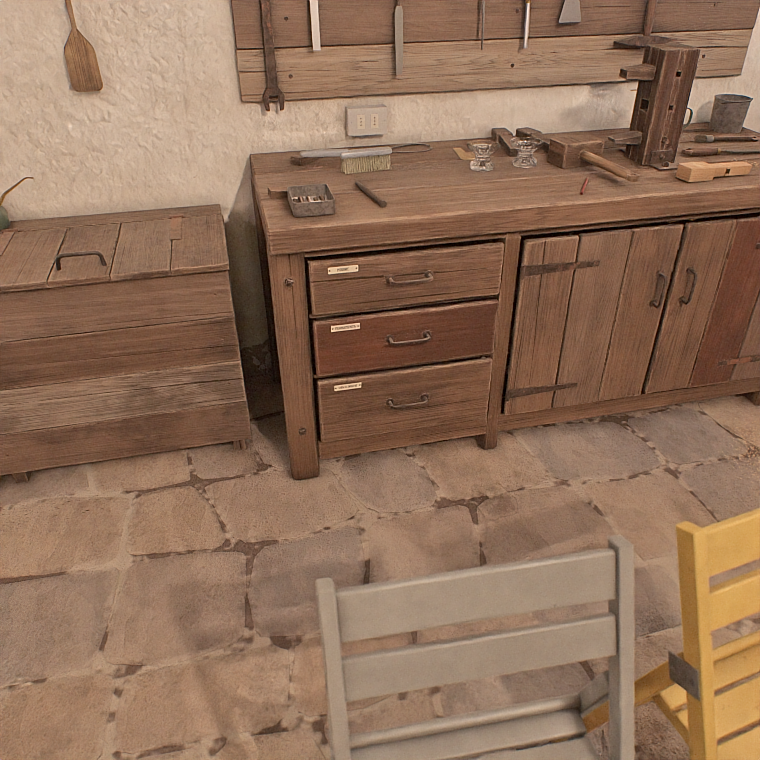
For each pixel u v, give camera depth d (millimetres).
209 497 2125
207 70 2077
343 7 2046
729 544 950
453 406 2133
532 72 2284
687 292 2098
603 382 2225
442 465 2241
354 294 1835
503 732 1054
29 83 1989
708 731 982
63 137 2087
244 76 2087
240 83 2095
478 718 1054
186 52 2038
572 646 920
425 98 2275
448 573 880
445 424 2195
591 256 1943
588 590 908
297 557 1917
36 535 1994
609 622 923
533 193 1884
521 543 1958
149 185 2222
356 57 2131
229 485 2165
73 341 1930
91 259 1916
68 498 2124
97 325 1921
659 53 1937
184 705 1557
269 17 1996
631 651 927
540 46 2243
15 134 2053
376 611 863
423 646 888
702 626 945
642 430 2391
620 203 1861
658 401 2366
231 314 1998
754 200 1958
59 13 1913
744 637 1170
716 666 1145
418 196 1869
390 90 2209
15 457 2093
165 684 1600
